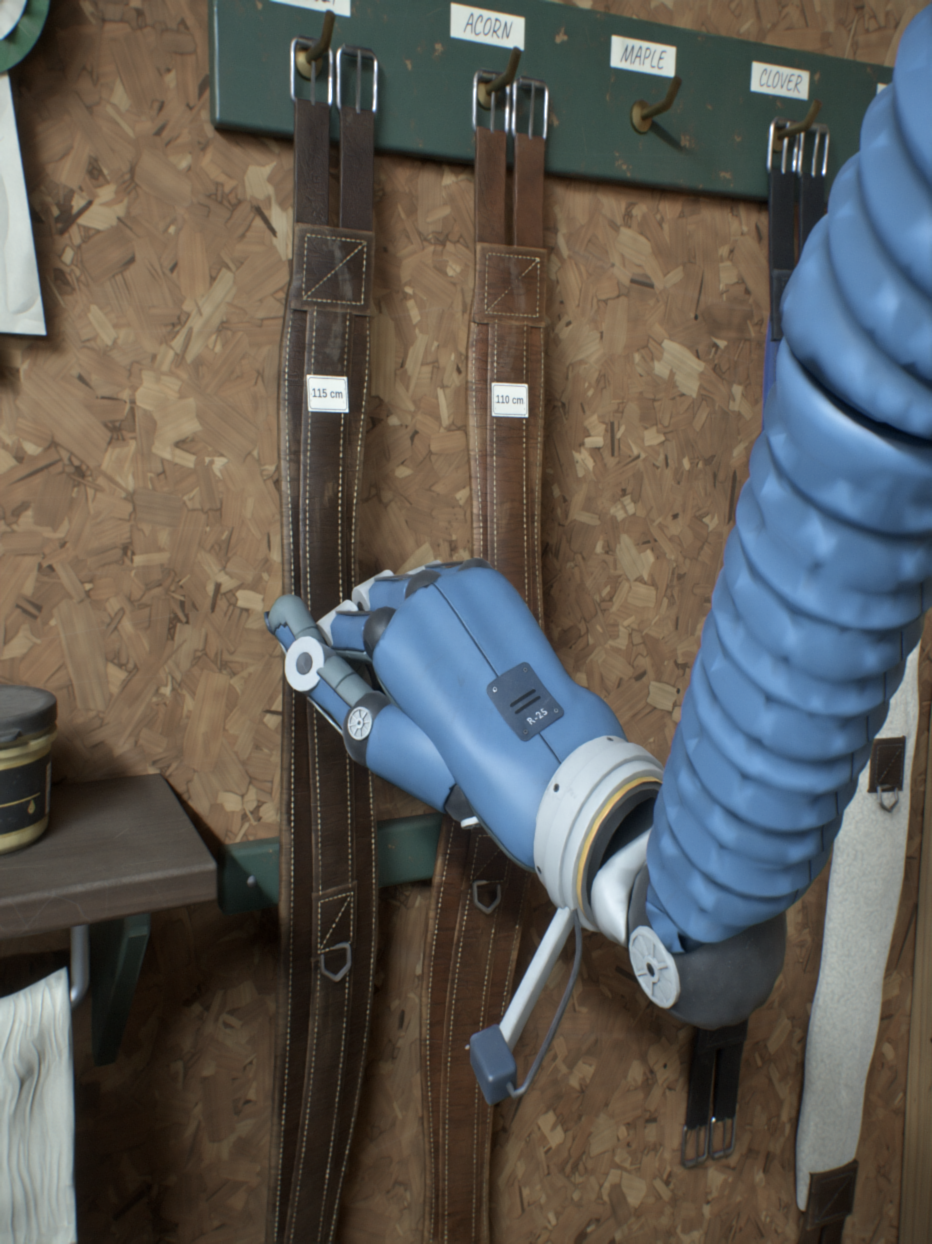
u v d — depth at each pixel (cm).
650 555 113.3
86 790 88.8
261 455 94.4
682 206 109.9
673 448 112.9
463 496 103.2
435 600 71.3
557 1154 117.2
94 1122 95.1
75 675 90.0
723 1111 125.5
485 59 96.8
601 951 116.6
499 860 100.5
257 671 96.5
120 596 90.7
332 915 93.9
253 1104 101.3
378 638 70.9
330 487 89.7
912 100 33.6
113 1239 97.1
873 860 123.2
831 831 51.7
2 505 86.1
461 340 101.2
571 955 114.9
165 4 87.0
